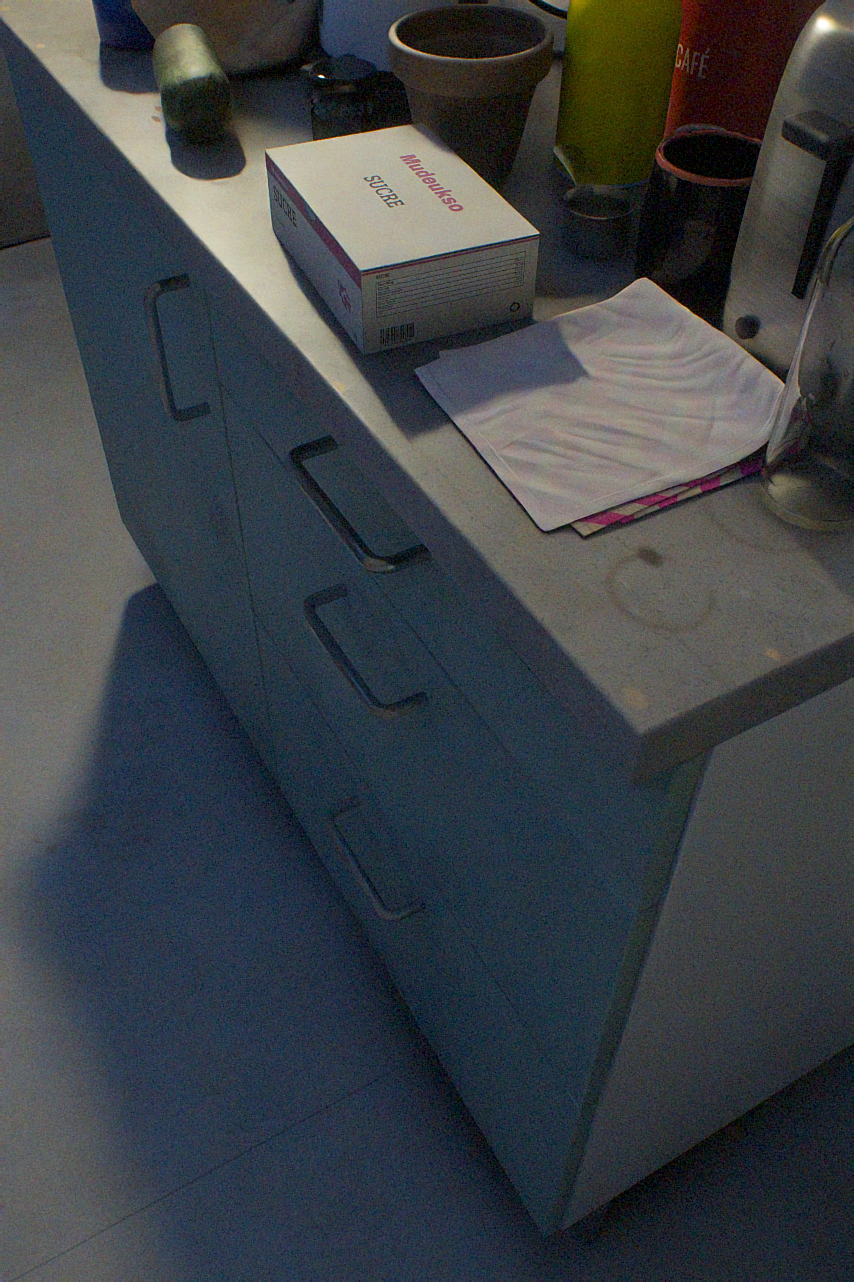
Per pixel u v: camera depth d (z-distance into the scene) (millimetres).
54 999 1347
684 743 502
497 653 655
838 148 509
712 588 540
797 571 549
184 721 1642
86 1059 1297
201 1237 1168
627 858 601
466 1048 1053
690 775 534
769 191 585
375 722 928
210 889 1451
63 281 1455
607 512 574
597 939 678
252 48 963
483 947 890
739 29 791
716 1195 1200
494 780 734
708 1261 1156
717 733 513
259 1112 1257
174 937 1404
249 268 748
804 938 820
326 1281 1141
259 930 1411
